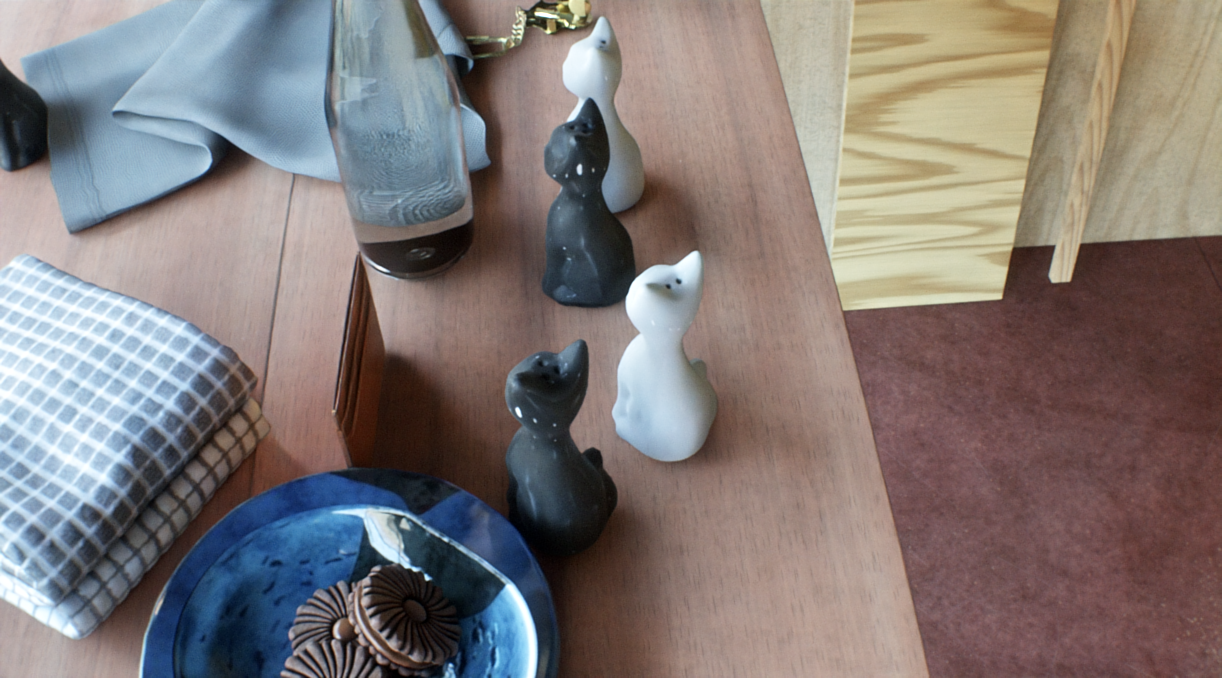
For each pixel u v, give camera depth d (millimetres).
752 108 771
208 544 536
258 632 527
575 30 831
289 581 541
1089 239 2153
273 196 734
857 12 1713
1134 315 2046
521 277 684
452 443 612
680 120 766
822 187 2035
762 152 744
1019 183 1920
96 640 544
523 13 838
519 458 538
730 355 643
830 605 547
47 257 708
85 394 550
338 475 558
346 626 512
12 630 548
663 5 847
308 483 556
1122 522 1782
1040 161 2019
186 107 750
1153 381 1952
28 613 547
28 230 725
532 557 526
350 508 546
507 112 776
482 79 799
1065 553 1753
